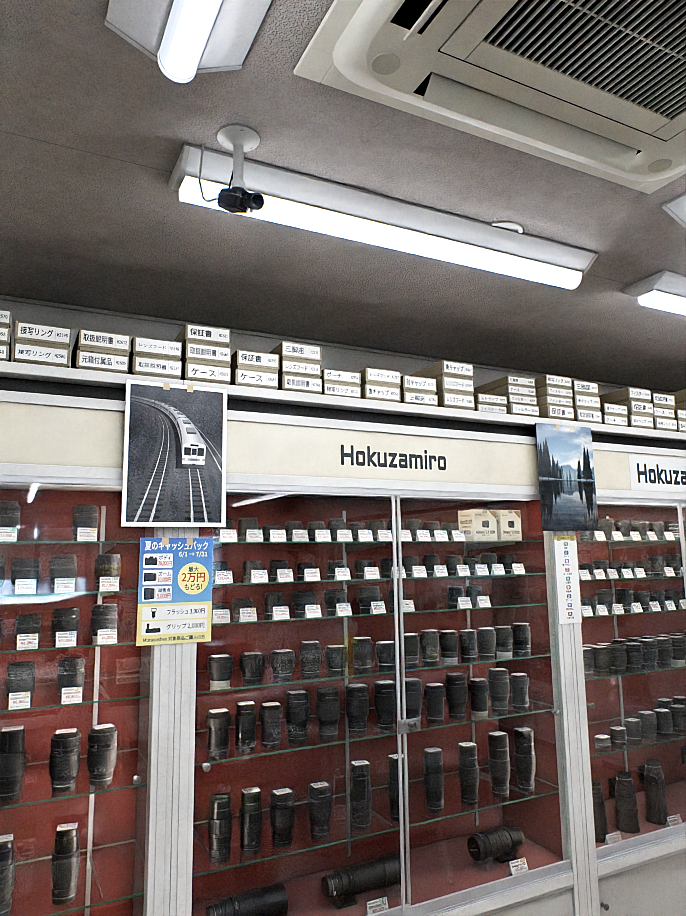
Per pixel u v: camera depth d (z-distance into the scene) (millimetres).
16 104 1279
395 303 2324
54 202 1633
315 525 2218
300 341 2684
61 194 1598
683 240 1881
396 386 2340
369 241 1685
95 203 1641
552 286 2194
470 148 1439
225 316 2427
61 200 1625
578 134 1333
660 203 1678
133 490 1842
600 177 1543
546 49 1124
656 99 1242
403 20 1065
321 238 1839
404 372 2906
